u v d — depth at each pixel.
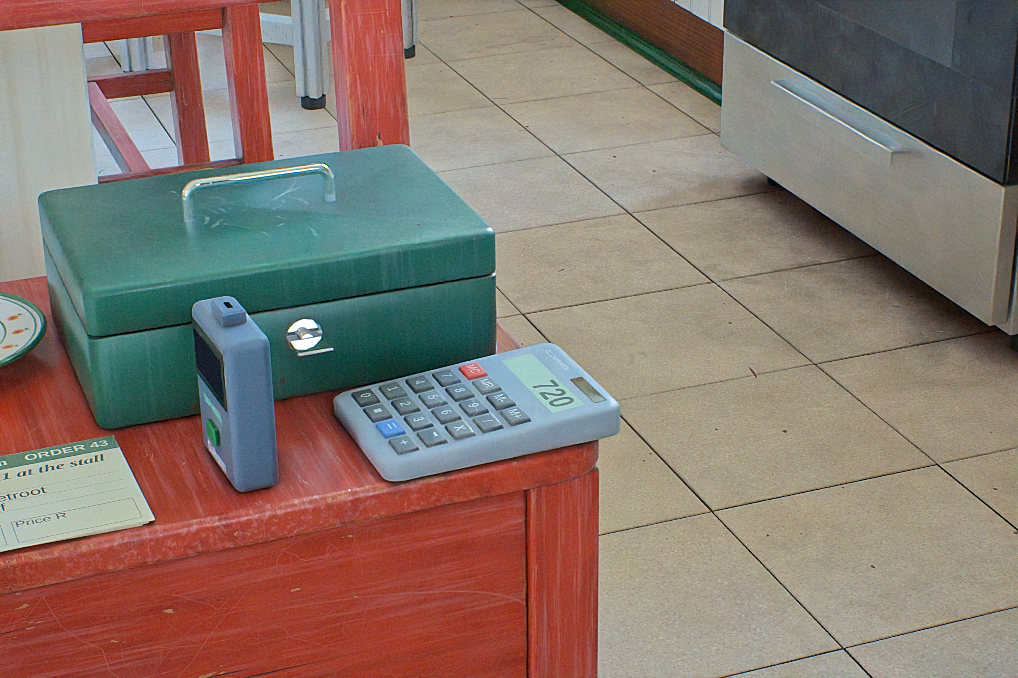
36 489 1.068
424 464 1.076
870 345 2.289
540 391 1.136
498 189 2.778
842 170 2.451
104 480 1.077
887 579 1.822
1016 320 2.204
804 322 2.350
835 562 1.850
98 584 1.052
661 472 2.015
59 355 1.232
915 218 2.306
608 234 2.616
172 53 2.615
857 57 2.368
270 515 1.054
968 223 2.202
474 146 2.948
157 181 1.261
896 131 2.315
